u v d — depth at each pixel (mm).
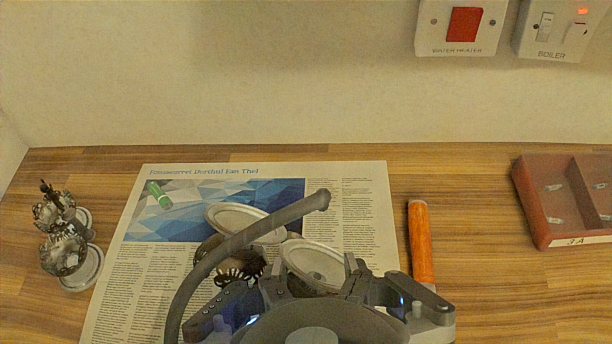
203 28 420
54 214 477
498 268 405
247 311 226
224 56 447
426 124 509
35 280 437
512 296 382
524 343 348
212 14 406
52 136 579
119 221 489
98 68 470
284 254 273
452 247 427
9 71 473
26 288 430
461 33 372
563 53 375
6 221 503
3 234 488
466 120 498
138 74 475
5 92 505
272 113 512
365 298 208
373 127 519
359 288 198
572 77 425
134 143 580
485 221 444
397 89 467
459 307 382
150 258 449
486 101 471
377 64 441
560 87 440
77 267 407
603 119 469
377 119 507
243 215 325
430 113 493
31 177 557
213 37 428
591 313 355
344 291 196
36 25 416
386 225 452
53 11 402
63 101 518
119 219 491
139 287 426
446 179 489
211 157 550
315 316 132
